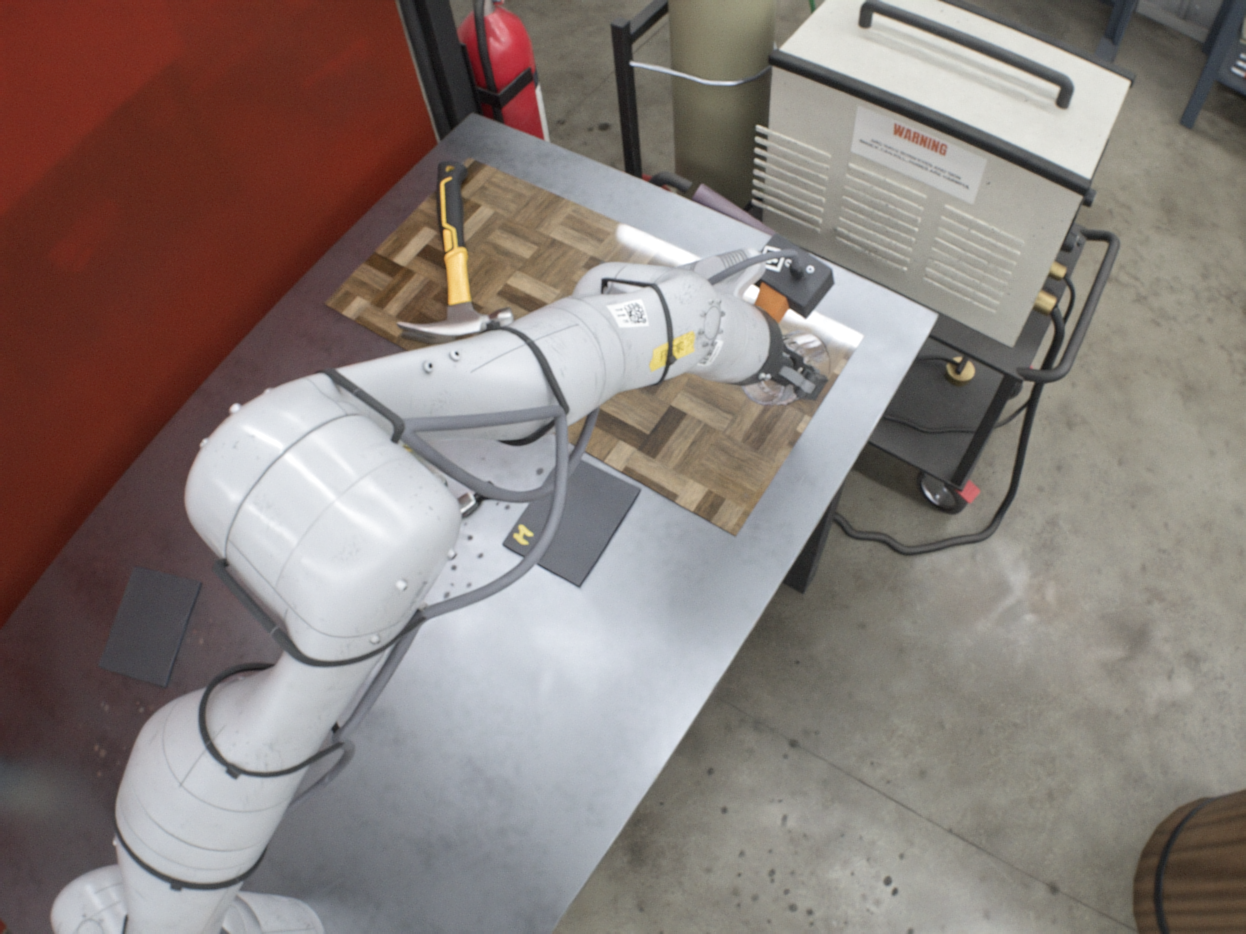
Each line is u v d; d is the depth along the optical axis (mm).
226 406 1089
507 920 794
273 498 343
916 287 1444
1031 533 1868
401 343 1113
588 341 519
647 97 2583
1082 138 1128
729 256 772
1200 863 1293
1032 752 1649
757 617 925
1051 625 1768
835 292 1116
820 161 1346
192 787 397
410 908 802
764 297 804
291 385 376
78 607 967
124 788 429
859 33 1248
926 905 1529
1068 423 1990
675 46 1417
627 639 922
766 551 959
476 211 1213
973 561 1848
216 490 348
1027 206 1173
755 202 1504
